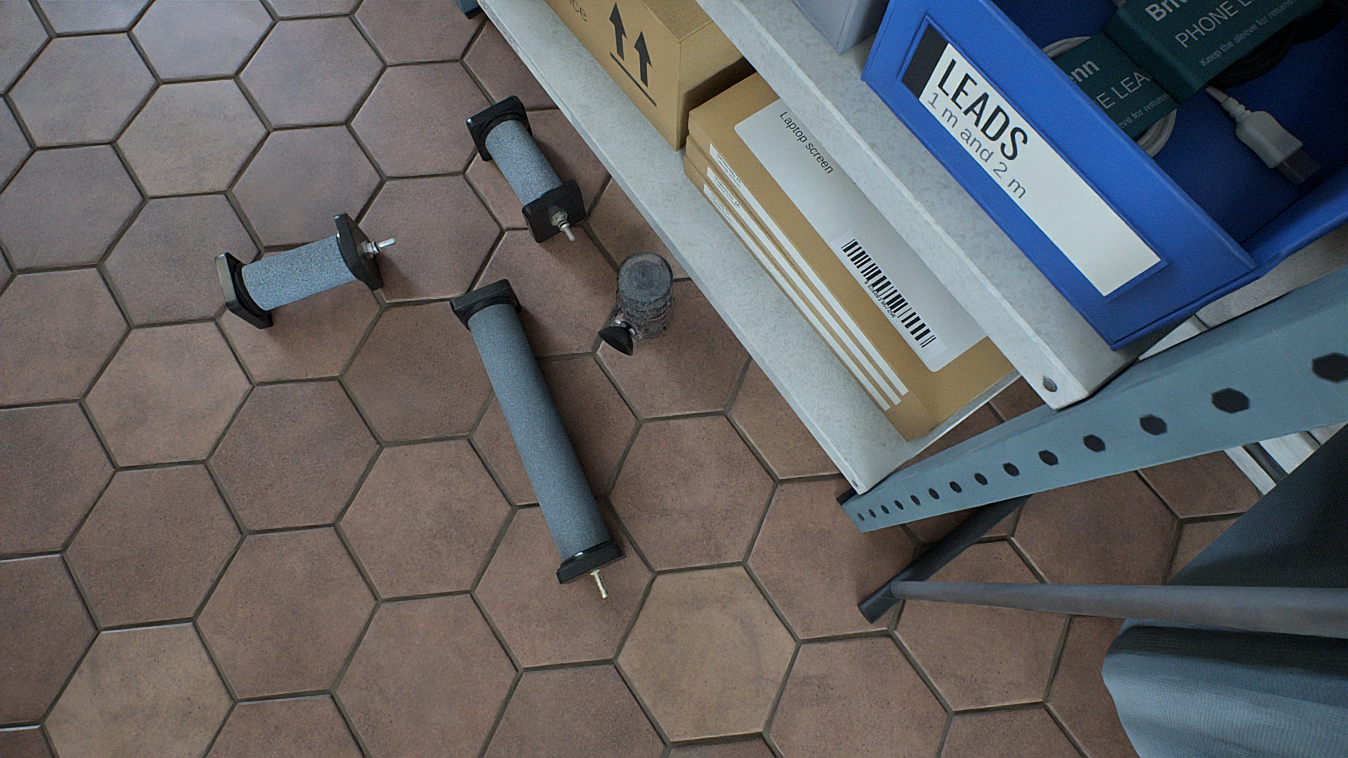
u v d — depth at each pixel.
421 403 0.746
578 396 0.749
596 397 0.749
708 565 0.709
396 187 0.811
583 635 0.688
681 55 0.584
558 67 0.738
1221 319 0.668
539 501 0.679
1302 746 0.262
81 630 0.683
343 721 0.666
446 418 0.742
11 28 0.861
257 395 0.745
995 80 0.271
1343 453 0.386
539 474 0.673
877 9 0.326
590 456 0.733
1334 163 0.325
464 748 0.661
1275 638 0.281
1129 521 0.723
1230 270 0.236
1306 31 0.335
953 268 0.325
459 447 0.734
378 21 0.870
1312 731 0.255
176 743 0.658
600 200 0.810
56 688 0.669
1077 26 0.343
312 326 0.766
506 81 0.850
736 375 0.758
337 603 0.692
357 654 0.681
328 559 0.703
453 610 0.692
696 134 0.635
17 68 0.846
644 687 0.676
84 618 0.686
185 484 0.720
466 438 0.738
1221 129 0.329
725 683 0.678
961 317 0.575
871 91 0.336
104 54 0.853
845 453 0.636
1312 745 0.257
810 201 0.600
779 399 0.752
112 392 0.744
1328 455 0.396
